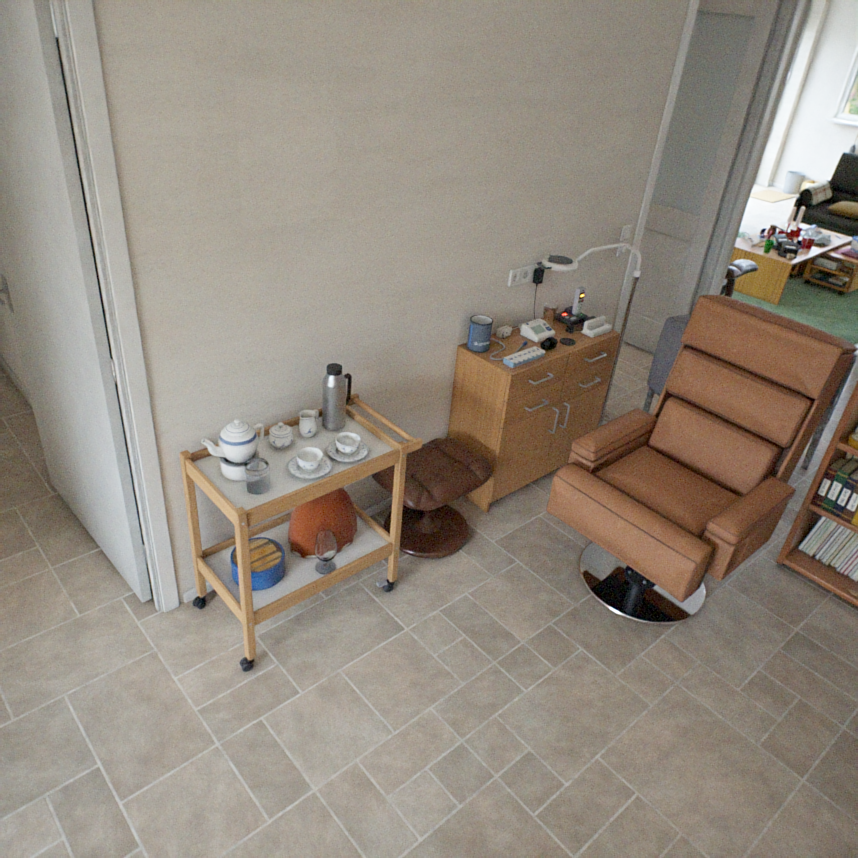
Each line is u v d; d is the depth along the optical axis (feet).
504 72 9.126
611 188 11.724
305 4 7.064
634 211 12.461
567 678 8.998
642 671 9.175
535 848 7.210
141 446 8.050
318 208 8.218
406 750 8.011
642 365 16.617
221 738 7.972
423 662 9.045
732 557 9.093
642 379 16.022
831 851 7.400
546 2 9.062
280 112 7.397
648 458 10.081
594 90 10.390
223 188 7.362
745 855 7.305
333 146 7.984
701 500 9.332
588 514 9.311
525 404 10.854
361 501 11.117
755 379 9.541
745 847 7.371
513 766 7.942
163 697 8.356
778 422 9.273
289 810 7.353
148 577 9.928
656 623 9.835
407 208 9.084
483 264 10.505
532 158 10.177
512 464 11.393
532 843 7.250
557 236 11.357
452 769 7.860
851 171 25.146
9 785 7.364
